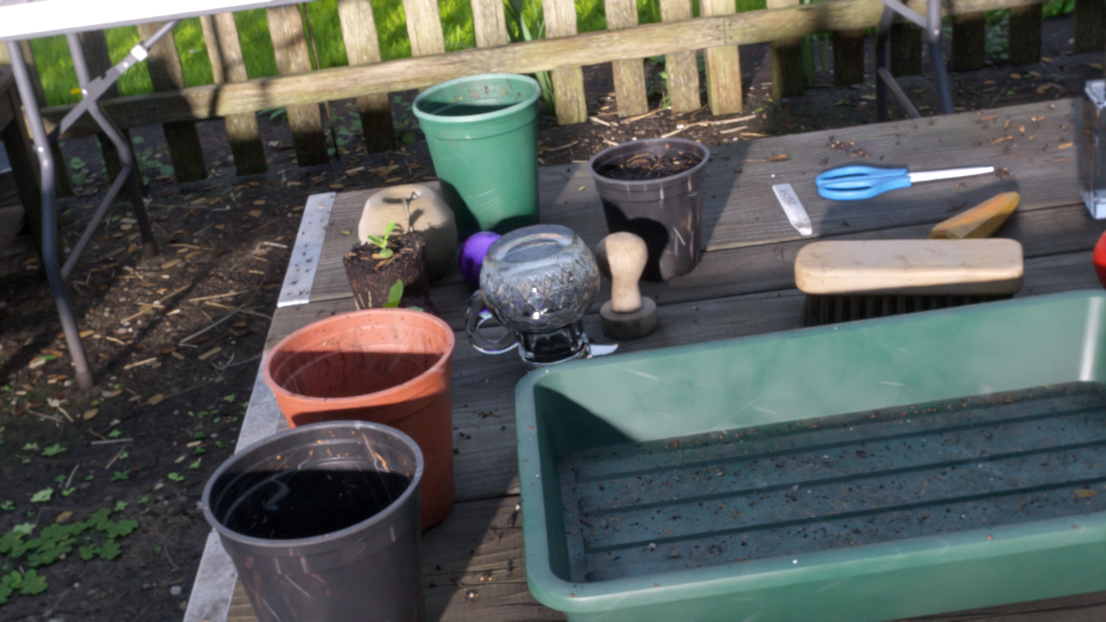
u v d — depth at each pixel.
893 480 0.878
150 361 2.962
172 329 3.086
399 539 0.741
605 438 0.947
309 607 0.735
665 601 0.732
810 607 0.760
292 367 0.901
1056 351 0.942
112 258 3.450
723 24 3.665
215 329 3.062
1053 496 0.846
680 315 1.097
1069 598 0.770
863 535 0.831
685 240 1.139
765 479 0.891
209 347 2.994
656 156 1.180
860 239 1.172
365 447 0.802
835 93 3.836
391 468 0.796
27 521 2.509
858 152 1.323
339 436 0.804
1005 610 0.768
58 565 2.381
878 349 0.936
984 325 0.935
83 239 2.966
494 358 1.073
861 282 1.028
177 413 2.767
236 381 2.851
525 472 0.833
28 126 3.661
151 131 4.265
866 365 0.939
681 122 3.784
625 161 1.178
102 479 2.594
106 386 2.893
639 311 1.074
